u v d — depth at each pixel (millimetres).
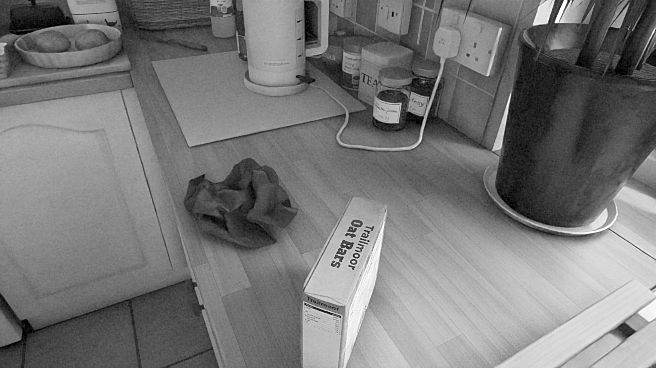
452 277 546
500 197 680
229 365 438
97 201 1236
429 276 546
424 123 831
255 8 866
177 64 1103
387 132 856
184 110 890
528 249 592
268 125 848
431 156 786
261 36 894
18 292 1282
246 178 617
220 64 1113
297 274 542
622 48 605
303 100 948
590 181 558
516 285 538
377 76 902
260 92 961
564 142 537
